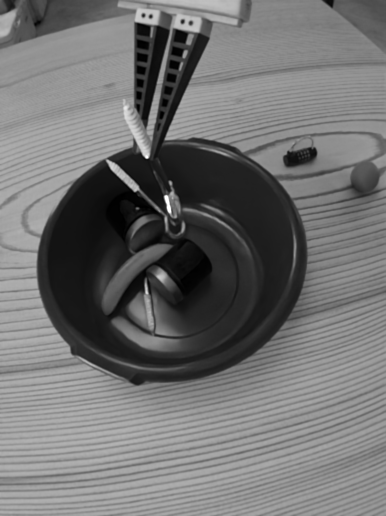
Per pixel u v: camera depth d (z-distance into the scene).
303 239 0.452
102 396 0.499
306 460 0.431
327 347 0.510
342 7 2.882
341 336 0.517
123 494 0.426
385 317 0.524
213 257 0.602
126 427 0.474
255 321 0.520
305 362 0.502
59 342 0.547
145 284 0.571
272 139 0.744
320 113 0.783
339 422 0.452
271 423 0.462
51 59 1.019
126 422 0.478
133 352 0.523
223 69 0.899
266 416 0.468
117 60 0.968
